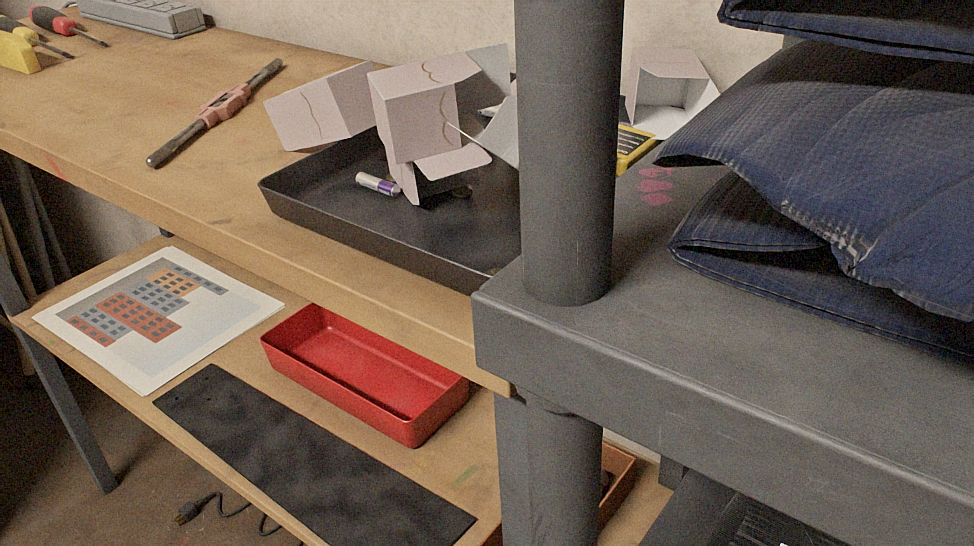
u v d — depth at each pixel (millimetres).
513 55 757
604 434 958
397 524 857
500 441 508
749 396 269
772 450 266
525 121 281
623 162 564
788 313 307
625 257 348
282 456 952
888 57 290
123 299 1271
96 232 1761
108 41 1018
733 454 279
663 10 636
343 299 506
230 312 1223
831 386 271
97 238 1777
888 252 218
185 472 1548
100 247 1794
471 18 767
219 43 983
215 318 1212
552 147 279
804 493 267
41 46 1015
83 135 743
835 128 253
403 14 823
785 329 299
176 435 1001
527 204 302
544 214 297
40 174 1808
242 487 921
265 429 993
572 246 302
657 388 287
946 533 238
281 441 974
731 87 333
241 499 1481
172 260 1368
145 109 794
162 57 945
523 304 322
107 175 663
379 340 1105
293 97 635
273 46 959
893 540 252
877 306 298
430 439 971
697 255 333
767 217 321
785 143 254
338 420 1008
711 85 558
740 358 286
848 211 230
